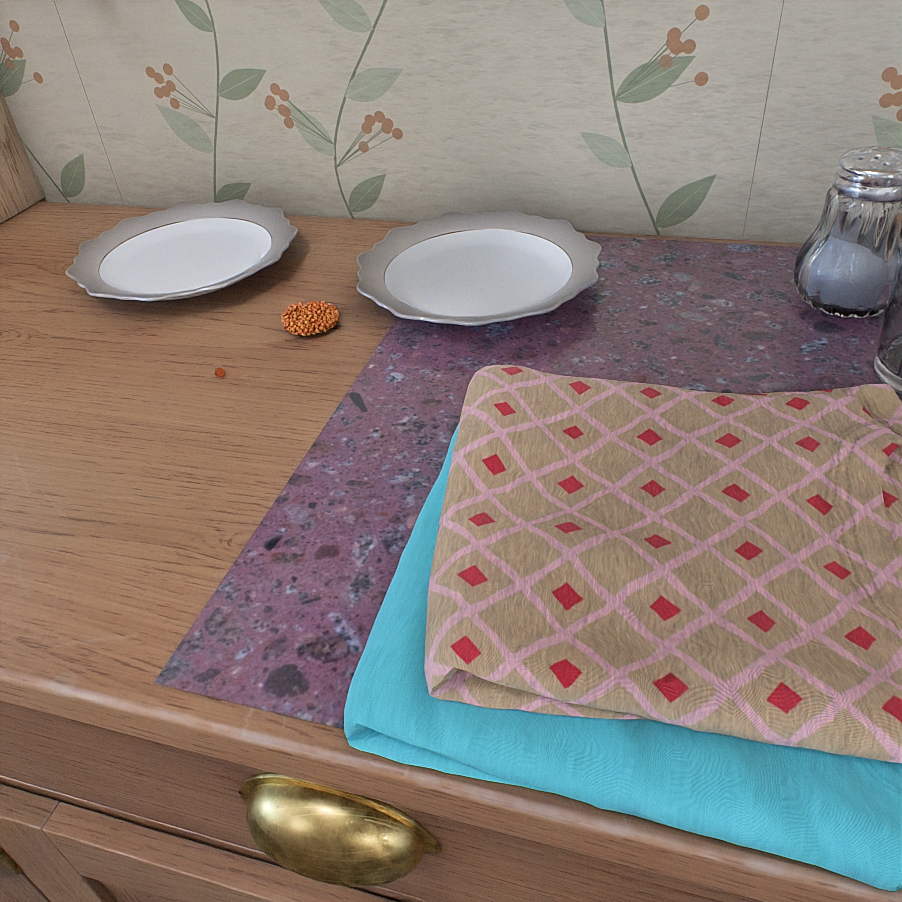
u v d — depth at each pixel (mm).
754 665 261
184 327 517
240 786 388
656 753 249
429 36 538
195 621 324
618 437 369
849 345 445
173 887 462
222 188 661
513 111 553
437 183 603
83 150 677
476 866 367
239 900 441
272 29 566
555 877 350
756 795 235
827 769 246
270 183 645
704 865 245
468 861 366
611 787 244
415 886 404
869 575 306
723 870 243
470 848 357
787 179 530
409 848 354
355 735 274
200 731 290
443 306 500
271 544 355
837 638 279
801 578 301
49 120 667
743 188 542
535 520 322
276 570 343
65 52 624
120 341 509
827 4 464
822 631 281
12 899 604
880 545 317
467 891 389
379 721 262
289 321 495
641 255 548
